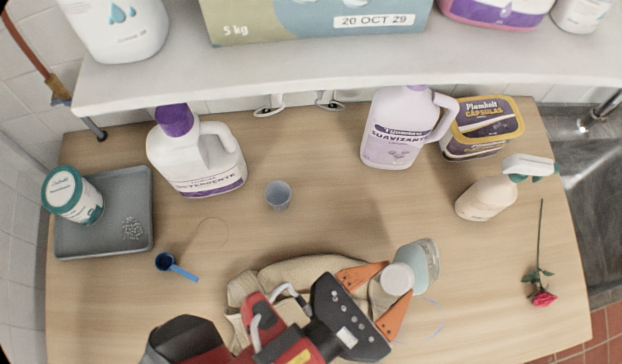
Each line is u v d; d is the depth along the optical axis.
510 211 0.821
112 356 0.690
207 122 0.644
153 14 0.402
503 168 0.603
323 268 0.722
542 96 0.952
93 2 0.334
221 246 0.786
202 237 0.792
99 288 0.743
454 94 0.923
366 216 0.814
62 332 0.700
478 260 0.780
